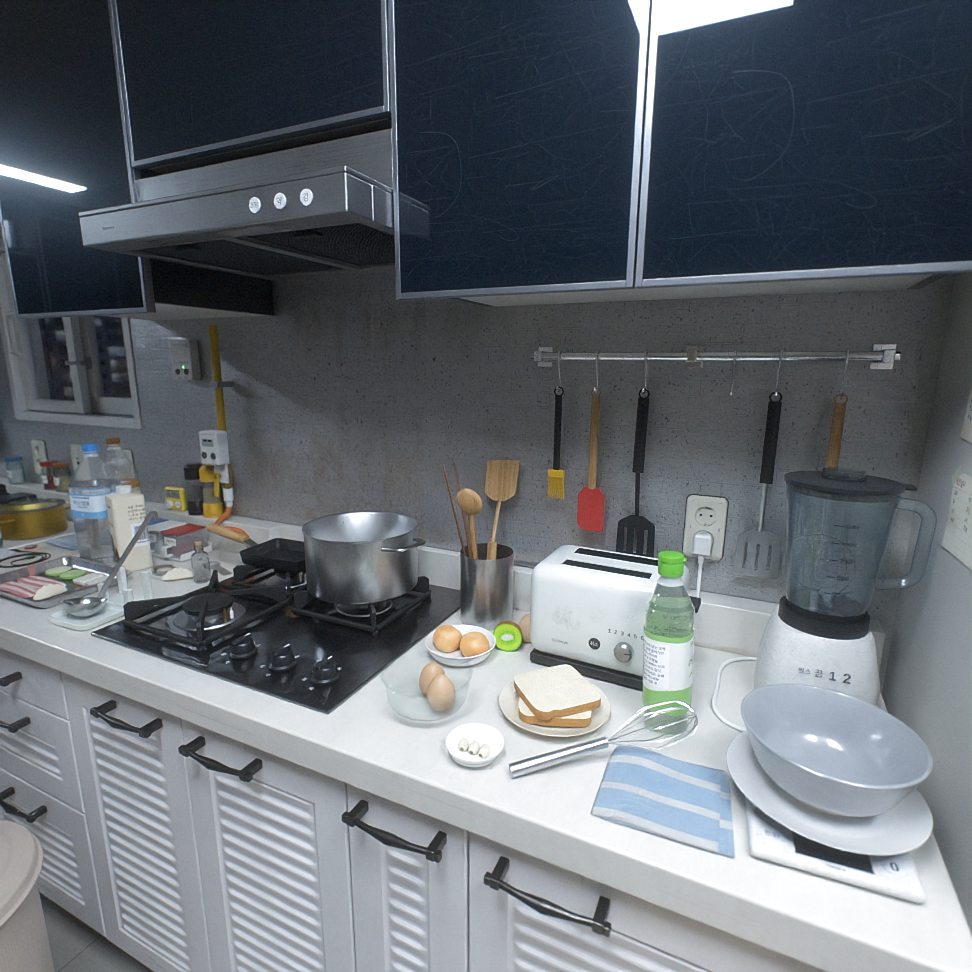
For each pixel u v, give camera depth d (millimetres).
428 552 1347
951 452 797
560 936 707
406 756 769
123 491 1415
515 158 775
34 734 1206
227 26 934
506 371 1203
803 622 831
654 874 606
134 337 1687
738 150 664
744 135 658
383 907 835
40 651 1085
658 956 650
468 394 1251
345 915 875
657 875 605
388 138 854
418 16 795
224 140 982
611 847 626
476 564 1109
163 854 1077
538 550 1252
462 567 1139
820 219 643
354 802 817
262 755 886
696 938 622
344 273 1303
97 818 1158
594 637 936
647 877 611
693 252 704
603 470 1154
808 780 594
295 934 948
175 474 1727
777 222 661
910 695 858
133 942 1195
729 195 676
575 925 695
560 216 765
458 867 754
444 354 1258
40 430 1993
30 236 1263
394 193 862
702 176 685
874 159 612
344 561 1090
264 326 1464
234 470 1614
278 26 893
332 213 790
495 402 1227
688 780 716
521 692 854
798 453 998
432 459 1324
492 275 822
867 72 601
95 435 1862
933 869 601
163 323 1622
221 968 1060
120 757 1081
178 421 1675
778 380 956
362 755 770
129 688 977
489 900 742
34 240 1260
